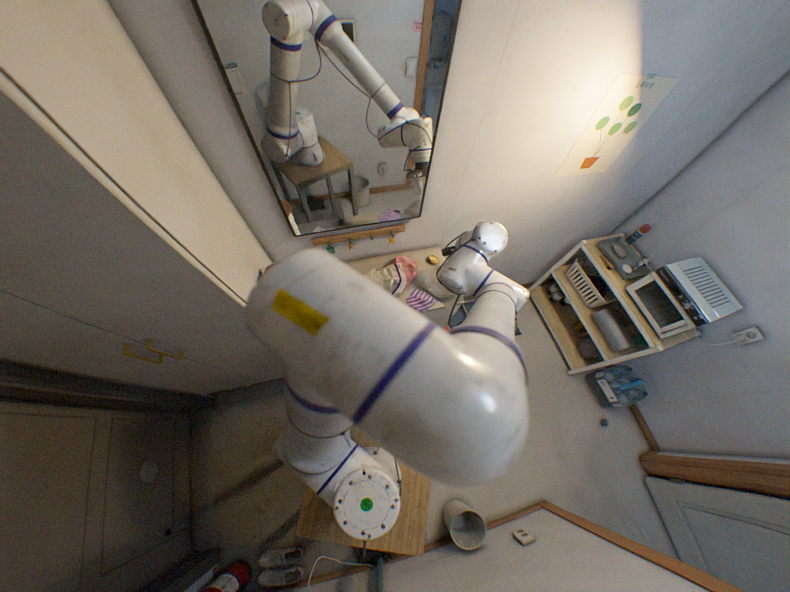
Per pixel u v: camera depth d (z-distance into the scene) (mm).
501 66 612
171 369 1051
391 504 559
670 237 1347
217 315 738
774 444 985
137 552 987
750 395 1075
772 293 949
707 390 1279
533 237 1494
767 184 890
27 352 641
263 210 857
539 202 1193
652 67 669
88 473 911
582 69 651
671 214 1313
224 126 592
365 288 226
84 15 297
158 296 585
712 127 948
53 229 355
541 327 2098
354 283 225
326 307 203
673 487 1353
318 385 205
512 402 189
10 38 208
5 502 632
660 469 1465
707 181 1108
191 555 1251
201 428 1626
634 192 1299
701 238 1196
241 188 759
